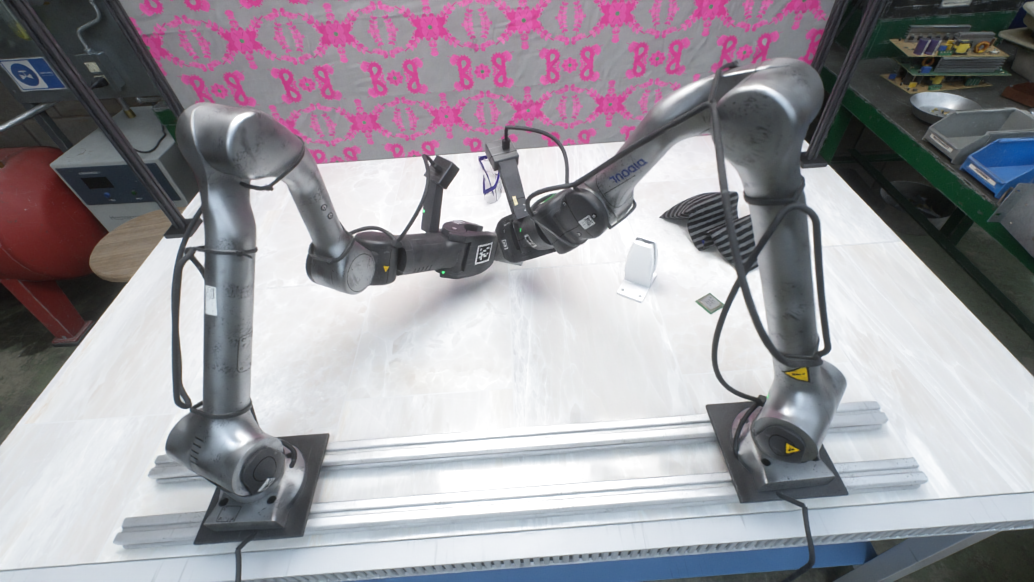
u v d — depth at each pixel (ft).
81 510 2.078
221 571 1.886
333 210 1.897
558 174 3.807
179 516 1.942
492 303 2.835
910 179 7.715
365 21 3.334
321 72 3.567
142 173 3.135
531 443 2.089
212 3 3.203
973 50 4.085
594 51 3.568
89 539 1.989
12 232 5.113
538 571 3.473
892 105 4.049
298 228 3.468
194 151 1.420
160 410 2.421
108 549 1.957
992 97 4.059
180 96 3.636
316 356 2.618
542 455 2.149
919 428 2.149
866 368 2.386
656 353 2.516
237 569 1.748
